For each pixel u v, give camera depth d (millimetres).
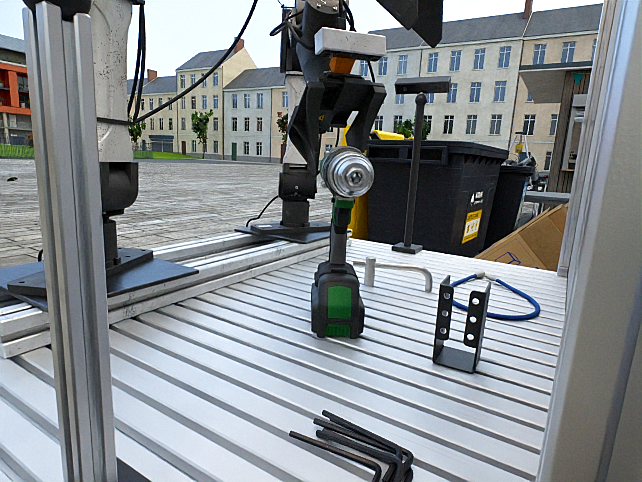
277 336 483
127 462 275
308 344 464
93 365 210
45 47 168
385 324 532
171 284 556
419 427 328
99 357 208
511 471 293
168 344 446
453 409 355
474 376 412
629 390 55
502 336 514
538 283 768
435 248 2646
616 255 50
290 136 575
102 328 207
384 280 730
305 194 893
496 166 3222
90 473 213
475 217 3017
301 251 837
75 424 203
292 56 842
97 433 218
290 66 842
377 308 591
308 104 512
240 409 341
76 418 203
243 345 453
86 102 184
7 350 397
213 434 313
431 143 2488
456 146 2411
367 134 566
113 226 531
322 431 310
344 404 363
